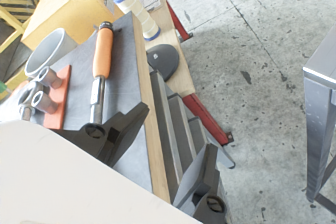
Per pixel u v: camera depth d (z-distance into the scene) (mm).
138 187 66
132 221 56
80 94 410
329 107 249
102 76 367
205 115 943
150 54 890
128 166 276
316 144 358
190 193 107
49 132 68
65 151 65
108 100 359
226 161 1010
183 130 479
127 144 132
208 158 119
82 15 1000
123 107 333
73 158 64
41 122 437
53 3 1053
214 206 97
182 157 449
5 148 56
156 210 62
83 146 90
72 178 58
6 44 2361
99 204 55
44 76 423
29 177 52
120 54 408
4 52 3949
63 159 62
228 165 1052
